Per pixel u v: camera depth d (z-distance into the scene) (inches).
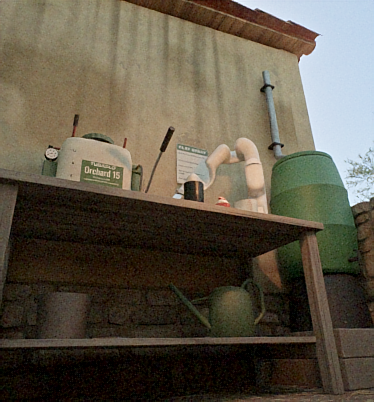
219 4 117.42
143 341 47.15
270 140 109.96
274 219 62.14
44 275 66.00
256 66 121.66
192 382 70.62
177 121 95.79
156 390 67.74
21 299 63.24
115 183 65.63
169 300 75.09
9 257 60.98
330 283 74.71
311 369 68.24
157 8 110.36
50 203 51.93
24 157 72.93
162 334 71.66
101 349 65.61
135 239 69.23
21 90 78.51
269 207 98.78
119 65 94.17
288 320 86.83
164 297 74.88
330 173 84.71
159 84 98.09
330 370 56.49
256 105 113.44
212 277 81.96
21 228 61.57
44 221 58.71
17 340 40.86
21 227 61.10
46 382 59.78
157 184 85.08
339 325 70.54
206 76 108.16
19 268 64.58
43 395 58.91
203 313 77.41
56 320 50.24
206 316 77.39
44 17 89.27
